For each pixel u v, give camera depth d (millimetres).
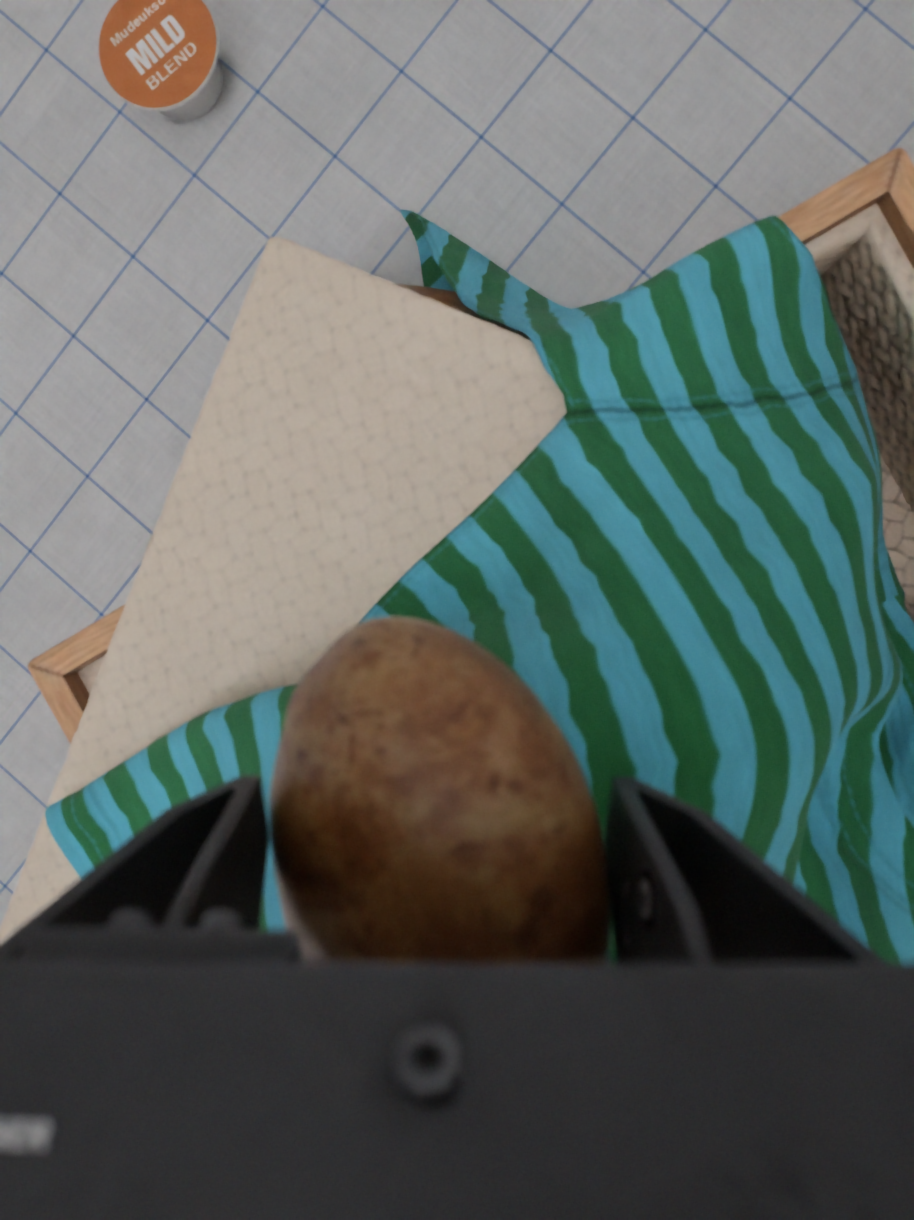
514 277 342
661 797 130
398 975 68
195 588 265
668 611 207
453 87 356
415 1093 59
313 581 261
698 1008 66
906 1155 57
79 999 66
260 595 263
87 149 374
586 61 350
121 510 384
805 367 256
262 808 139
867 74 339
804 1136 58
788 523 230
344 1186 56
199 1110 60
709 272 250
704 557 220
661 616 207
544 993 67
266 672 264
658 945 108
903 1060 63
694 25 344
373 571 259
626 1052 63
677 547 220
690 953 95
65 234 378
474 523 252
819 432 246
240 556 263
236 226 370
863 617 230
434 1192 56
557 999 67
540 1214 54
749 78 343
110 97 372
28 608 392
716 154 347
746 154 346
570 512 234
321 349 256
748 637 208
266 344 257
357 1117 59
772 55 342
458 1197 55
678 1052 63
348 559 259
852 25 338
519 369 250
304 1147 58
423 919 118
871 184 248
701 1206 55
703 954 95
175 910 99
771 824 208
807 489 236
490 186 357
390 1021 65
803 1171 57
